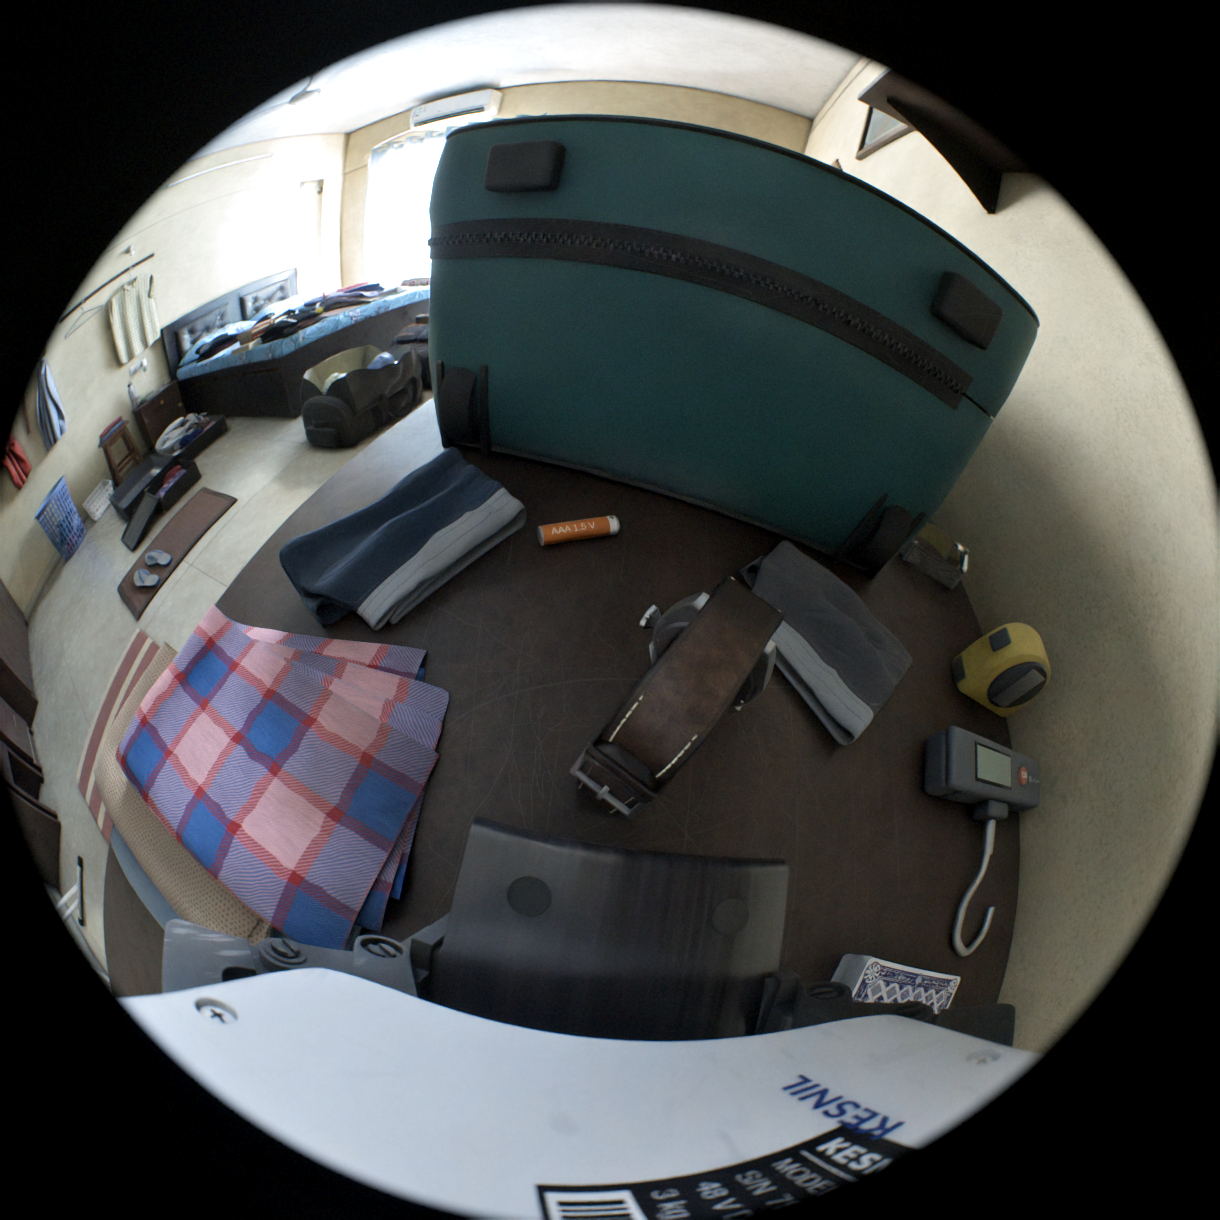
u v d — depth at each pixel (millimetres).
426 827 113
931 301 91
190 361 1192
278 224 1162
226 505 1085
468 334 173
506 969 53
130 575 771
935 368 117
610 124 65
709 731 73
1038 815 129
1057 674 155
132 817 52
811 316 126
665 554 210
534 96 823
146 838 52
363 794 107
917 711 176
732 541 228
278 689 115
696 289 134
